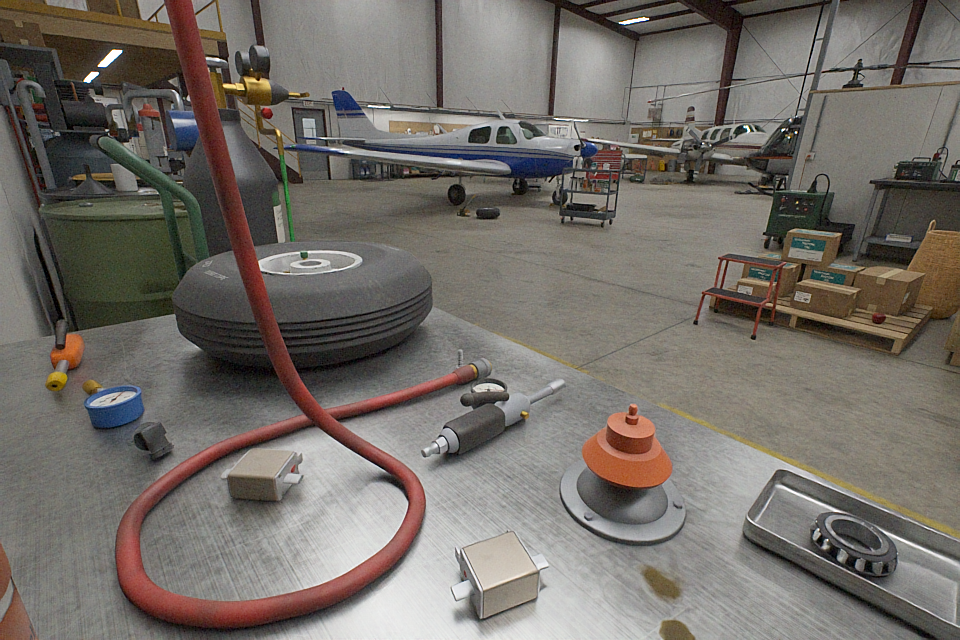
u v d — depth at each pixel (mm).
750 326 3562
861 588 379
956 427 2322
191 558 410
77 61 8500
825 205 5915
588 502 464
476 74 18796
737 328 3518
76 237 1547
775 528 451
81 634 348
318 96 15164
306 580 391
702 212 9642
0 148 2166
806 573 407
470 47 18282
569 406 655
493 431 571
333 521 451
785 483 505
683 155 16327
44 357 772
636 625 359
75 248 1563
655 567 407
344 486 496
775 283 3758
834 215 6223
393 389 691
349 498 480
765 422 2325
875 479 1944
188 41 338
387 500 478
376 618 361
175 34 336
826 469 1996
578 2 20689
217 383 700
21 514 456
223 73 7339
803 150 6323
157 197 2021
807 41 19304
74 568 400
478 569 367
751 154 13435
